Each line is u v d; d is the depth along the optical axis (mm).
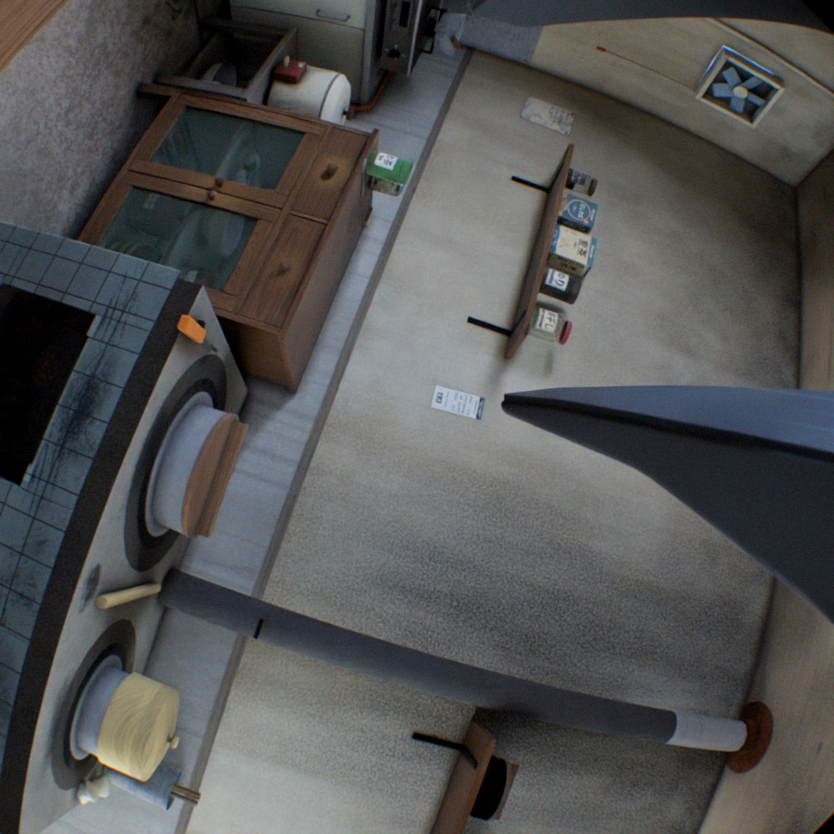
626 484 1931
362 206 1883
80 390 1120
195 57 1922
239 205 1577
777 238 2309
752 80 1931
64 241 1200
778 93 1910
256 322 1491
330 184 1623
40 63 1161
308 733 1629
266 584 1730
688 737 1597
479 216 2139
